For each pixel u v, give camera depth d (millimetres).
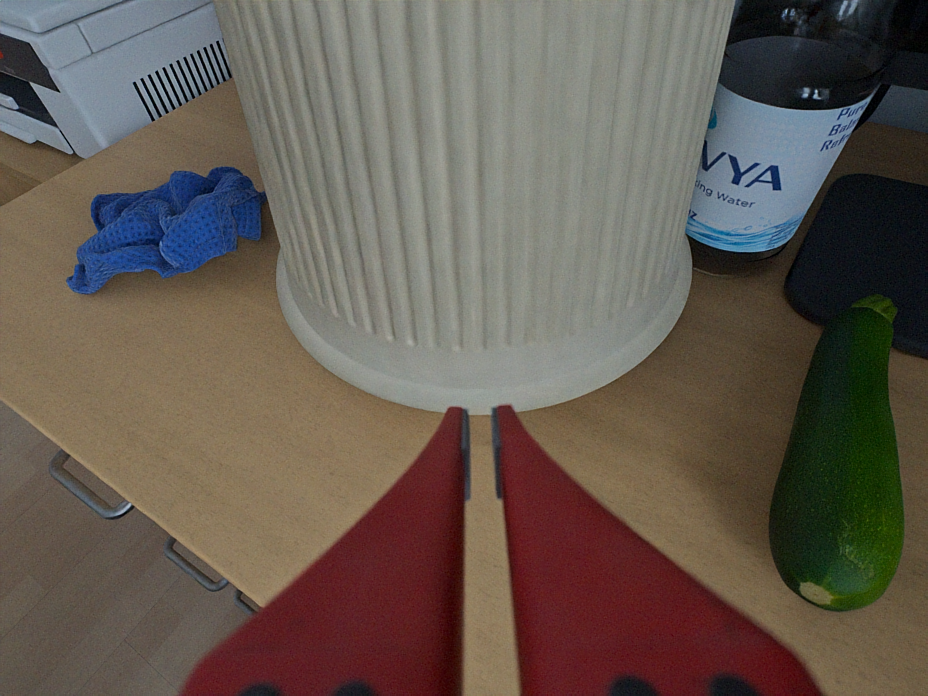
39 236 473
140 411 346
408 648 54
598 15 169
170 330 391
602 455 308
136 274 433
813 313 352
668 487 293
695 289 387
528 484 83
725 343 354
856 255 380
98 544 1049
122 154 555
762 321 364
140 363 372
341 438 325
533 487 82
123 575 1008
